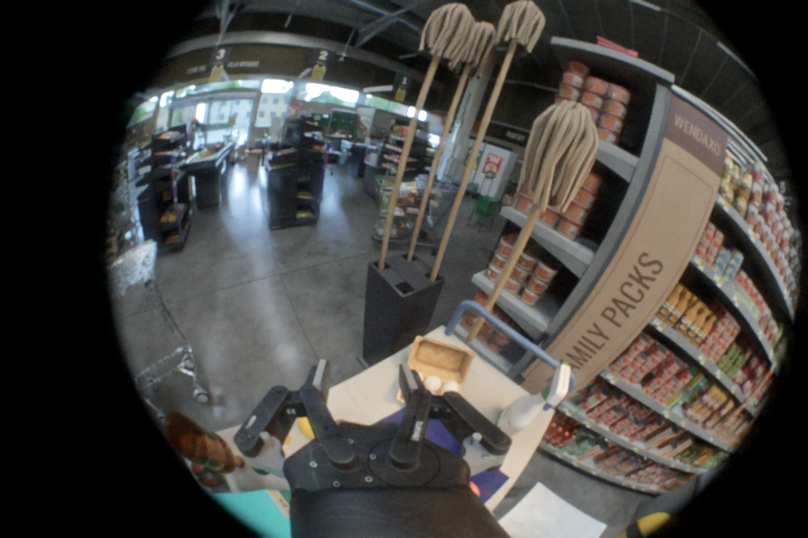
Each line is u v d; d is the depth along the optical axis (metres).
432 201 2.665
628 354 0.639
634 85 0.475
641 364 0.615
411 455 0.059
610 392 0.754
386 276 0.879
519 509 0.243
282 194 2.042
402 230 2.621
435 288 0.969
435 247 2.791
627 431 0.598
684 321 0.491
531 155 0.452
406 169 3.484
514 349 1.133
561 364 0.370
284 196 2.076
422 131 11.725
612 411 0.674
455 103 0.733
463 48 0.528
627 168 0.529
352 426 0.075
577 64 0.547
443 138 0.801
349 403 0.392
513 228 1.225
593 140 0.382
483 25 0.524
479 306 0.623
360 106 8.129
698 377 0.417
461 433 0.095
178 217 0.908
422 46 0.496
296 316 1.366
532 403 0.367
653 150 0.448
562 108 0.372
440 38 0.469
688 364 0.480
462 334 1.138
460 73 9.591
